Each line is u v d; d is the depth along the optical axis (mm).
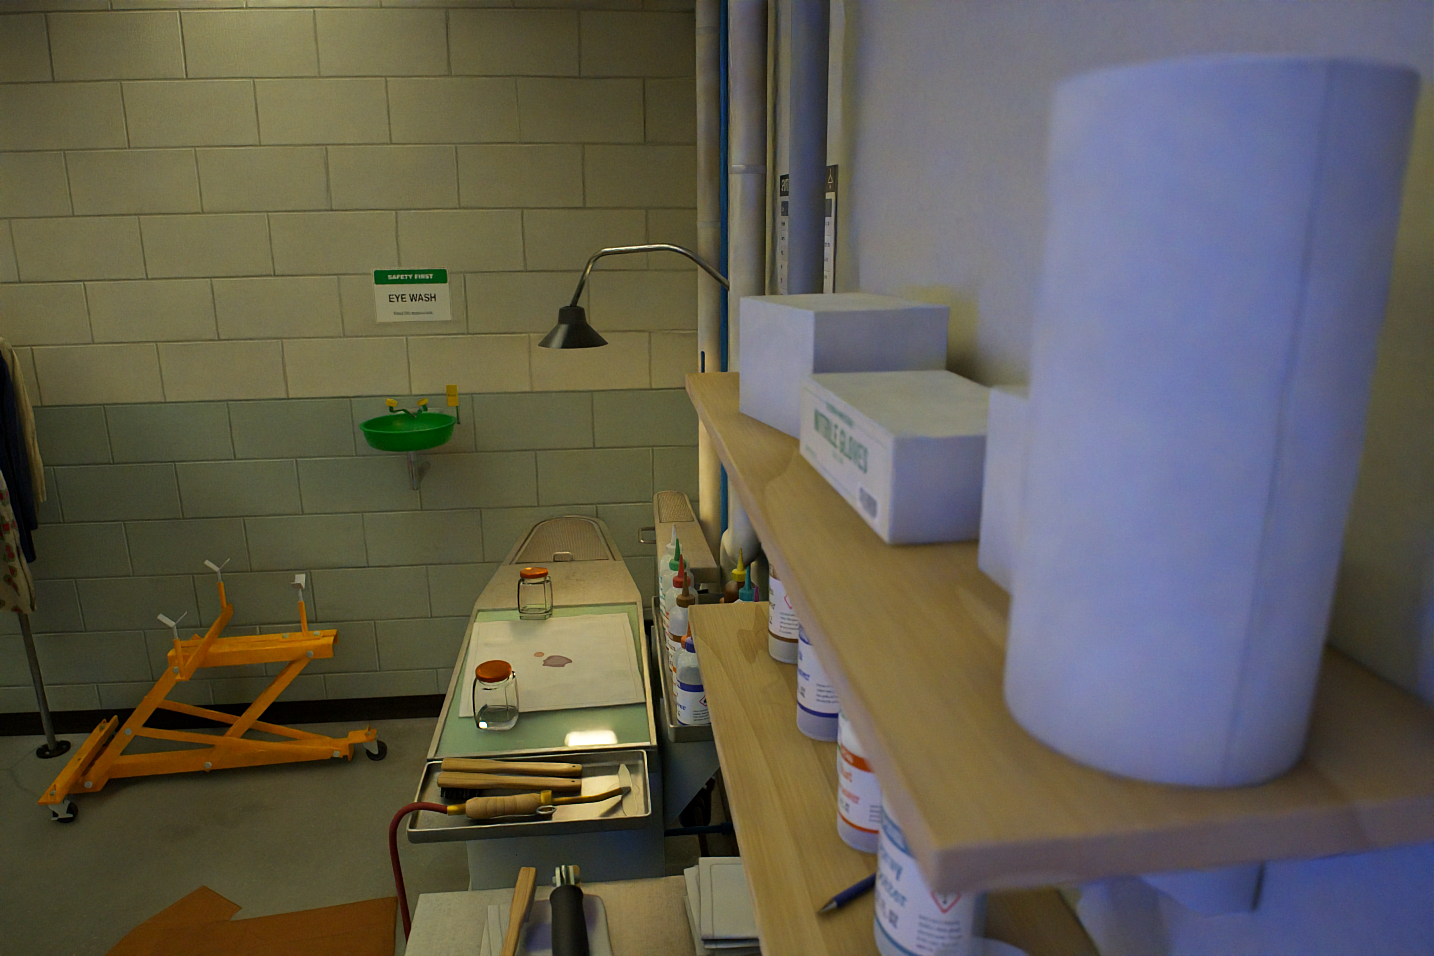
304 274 3076
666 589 1851
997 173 780
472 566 3409
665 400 3329
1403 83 264
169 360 3096
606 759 1584
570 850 1701
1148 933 587
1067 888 696
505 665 1648
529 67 2989
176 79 2875
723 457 798
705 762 1700
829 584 497
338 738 3396
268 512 3270
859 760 730
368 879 2666
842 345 778
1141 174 281
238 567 3310
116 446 3149
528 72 2993
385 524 3330
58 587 3252
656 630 1849
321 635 3108
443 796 1482
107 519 3210
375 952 2388
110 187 2934
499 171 3063
